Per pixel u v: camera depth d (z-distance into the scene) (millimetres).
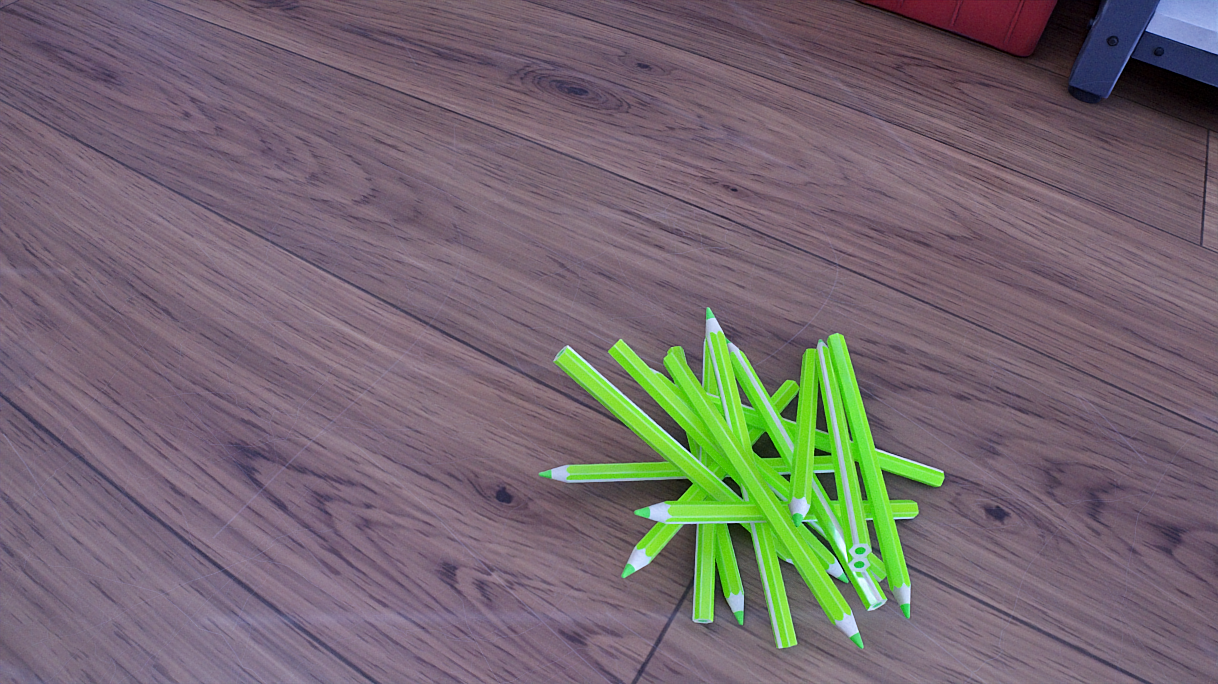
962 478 443
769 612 375
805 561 346
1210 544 418
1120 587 402
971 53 740
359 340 491
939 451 454
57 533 400
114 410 451
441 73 679
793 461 380
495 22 737
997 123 666
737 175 603
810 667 374
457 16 743
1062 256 563
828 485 438
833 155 624
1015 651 380
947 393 480
